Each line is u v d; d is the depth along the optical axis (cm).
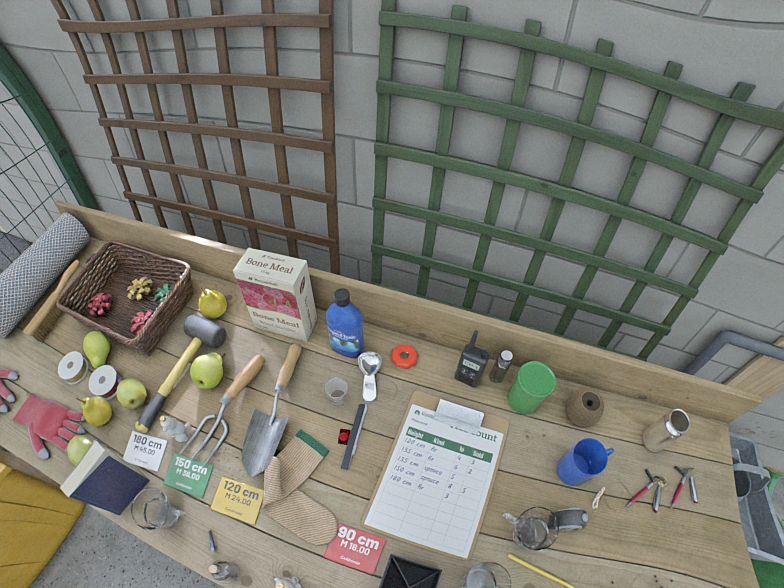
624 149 75.2
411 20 71.4
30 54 106.9
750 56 55.3
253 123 106.7
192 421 85.6
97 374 87.7
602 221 95.0
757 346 97.2
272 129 99.1
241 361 95.7
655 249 89.4
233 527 72.1
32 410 81.1
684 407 87.2
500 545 71.7
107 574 123.4
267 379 93.1
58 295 98.6
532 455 83.5
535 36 66.4
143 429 81.3
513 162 92.2
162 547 67.7
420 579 67.3
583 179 88.7
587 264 100.8
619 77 67.7
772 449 139.1
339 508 76.1
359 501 77.2
